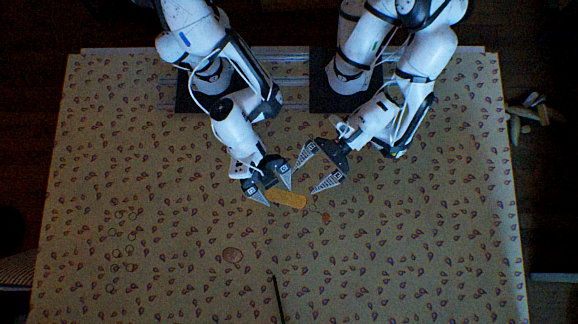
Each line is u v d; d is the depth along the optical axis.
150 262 1.565
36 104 2.617
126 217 1.611
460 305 1.489
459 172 1.609
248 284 1.533
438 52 1.044
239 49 1.048
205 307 1.518
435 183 1.602
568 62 2.407
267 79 1.113
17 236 2.393
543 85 2.530
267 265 1.548
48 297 1.545
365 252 1.547
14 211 2.432
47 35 2.739
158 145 1.679
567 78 2.536
